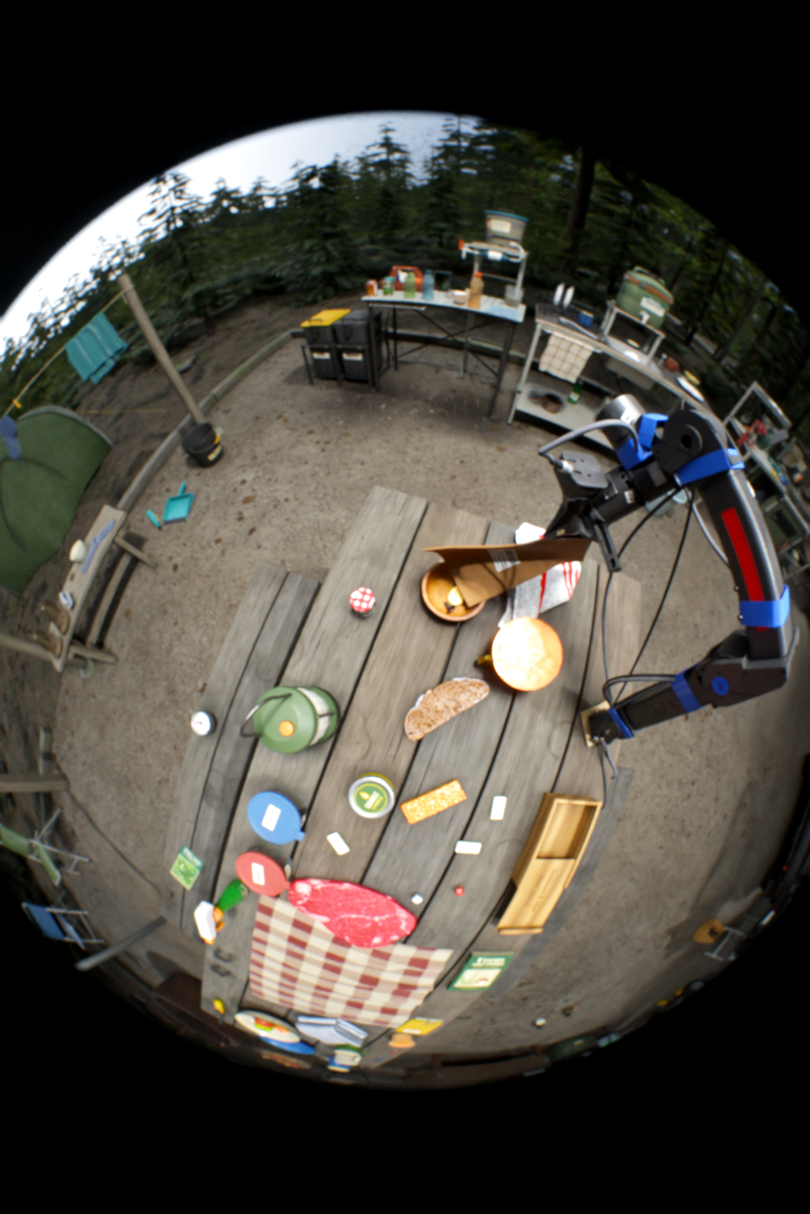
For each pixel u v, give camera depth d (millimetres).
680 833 881
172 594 1424
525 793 474
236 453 1765
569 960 637
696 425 137
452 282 2783
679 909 593
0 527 917
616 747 490
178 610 1392
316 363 1825
